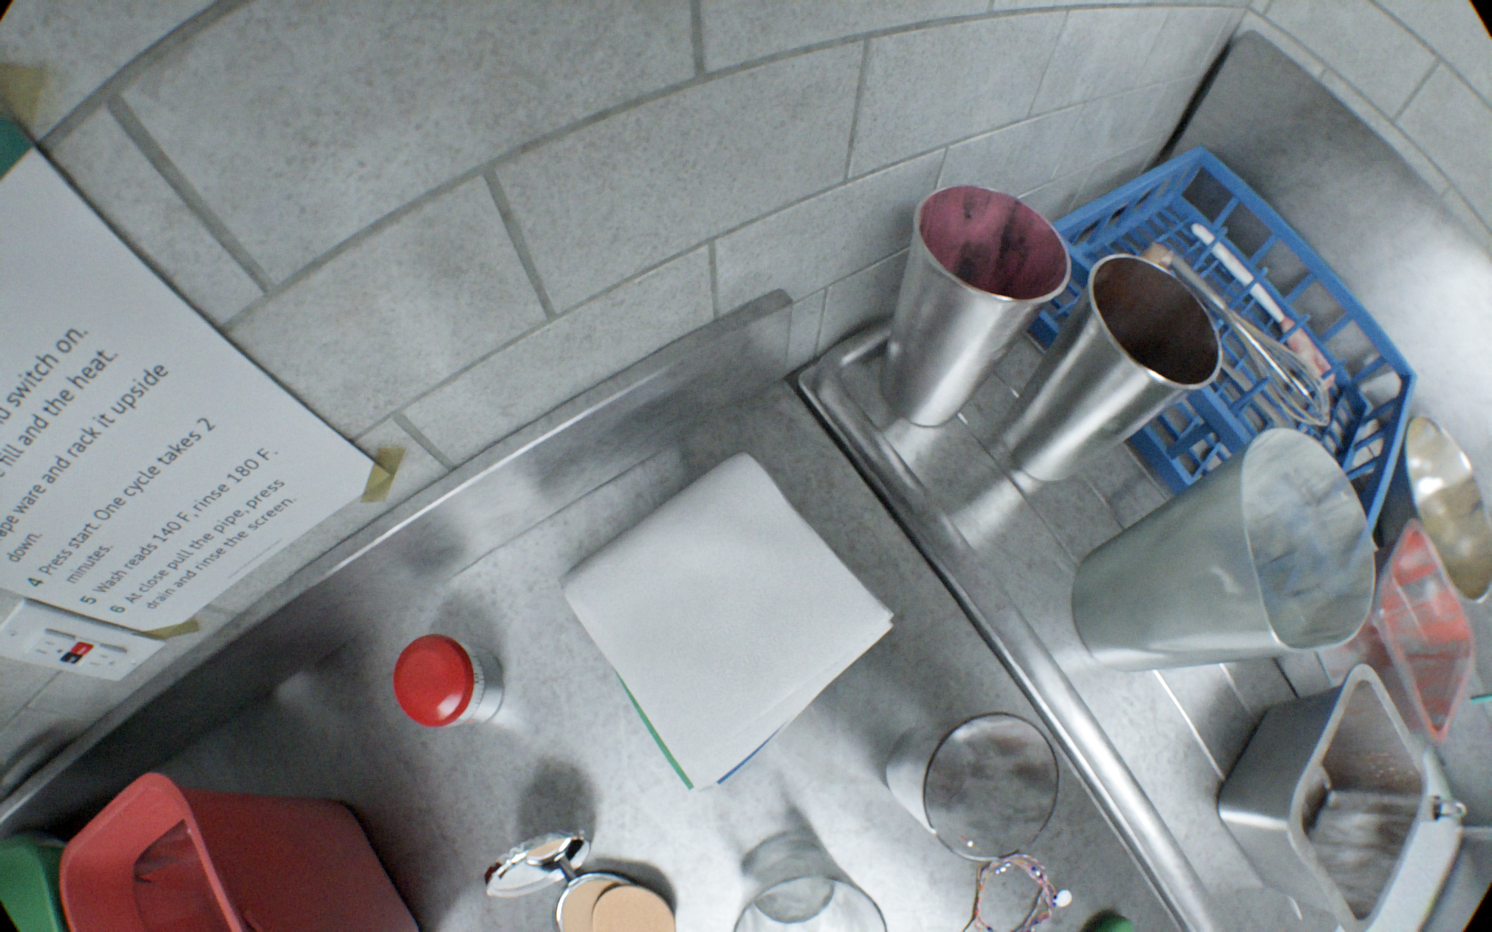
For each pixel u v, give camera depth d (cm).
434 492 32.0
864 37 23.9
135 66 8.1
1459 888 25.0
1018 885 30.0
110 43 7.0
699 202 27.8
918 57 26.6
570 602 34.5
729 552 35.3
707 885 31.0
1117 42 34.0
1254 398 42.5
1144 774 32.5
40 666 17.6
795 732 35.4
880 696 36.2
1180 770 32.3
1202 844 29.5
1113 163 54.4
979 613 38.4
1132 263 30.6
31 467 12.2
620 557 34.3
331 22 11.4
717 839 32.4
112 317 12.2
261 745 33.3
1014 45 29.3
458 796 33.0
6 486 11.5
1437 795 31.2
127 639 21.9
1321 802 29.0
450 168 18.4
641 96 20.8
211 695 29.9
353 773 33.1
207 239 13.6
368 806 32.2
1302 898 22.6
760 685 32.1
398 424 27.2
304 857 23.4
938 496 42.2
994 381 46.6
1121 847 30.4
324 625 33.5
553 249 24.9
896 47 25.2
